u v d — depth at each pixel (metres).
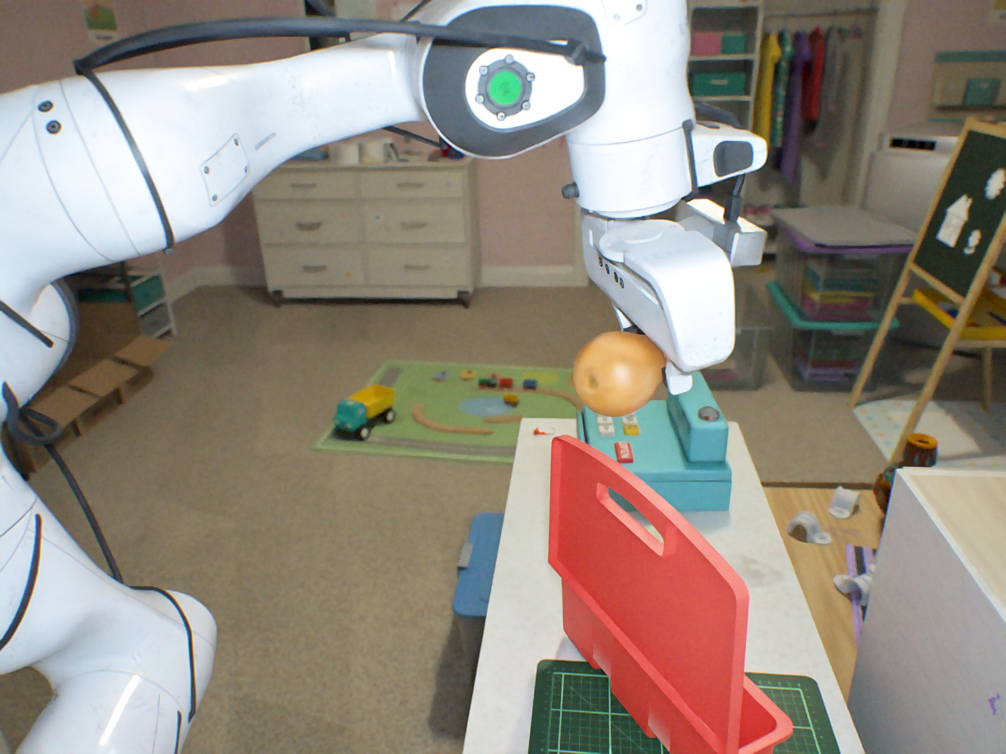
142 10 4.342
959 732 0.636
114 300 3.779
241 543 2.379
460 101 0.447
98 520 2.519
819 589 1.391
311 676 1.868
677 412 1.185
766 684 0.813
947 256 2.591
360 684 1.840
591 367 0.578
